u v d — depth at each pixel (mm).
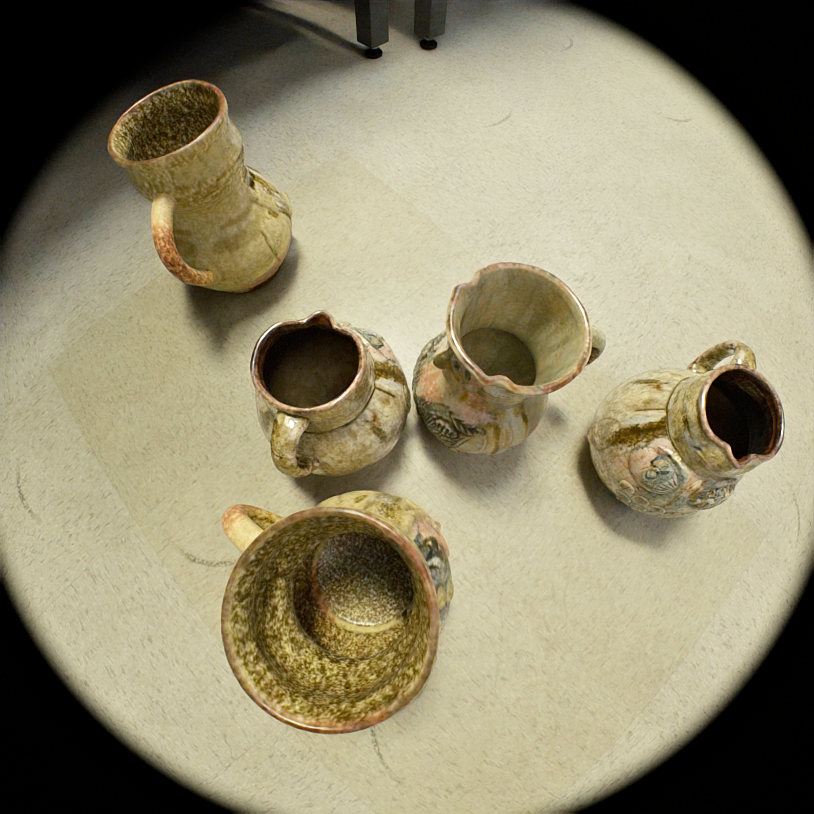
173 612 432
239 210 433
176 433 497
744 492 485
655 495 372
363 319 550
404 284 568
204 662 417
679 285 580
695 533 469
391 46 756
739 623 433
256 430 500
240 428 500
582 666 423
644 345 547
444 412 396
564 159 655
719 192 651
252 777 379
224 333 540
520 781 383
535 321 364
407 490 481
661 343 548
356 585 439
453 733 401
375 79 715
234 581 221
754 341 555
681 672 418
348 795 377
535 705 410
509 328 393
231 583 220
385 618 429
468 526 470
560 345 341
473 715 407
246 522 278
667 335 553
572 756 391
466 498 480
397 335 543
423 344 540
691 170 664
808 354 552
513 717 406
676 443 343
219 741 390
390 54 745
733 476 327
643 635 433
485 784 382
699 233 615
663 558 460
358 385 313
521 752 394
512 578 453
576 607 443
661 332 554
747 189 661
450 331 299
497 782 383
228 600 217
